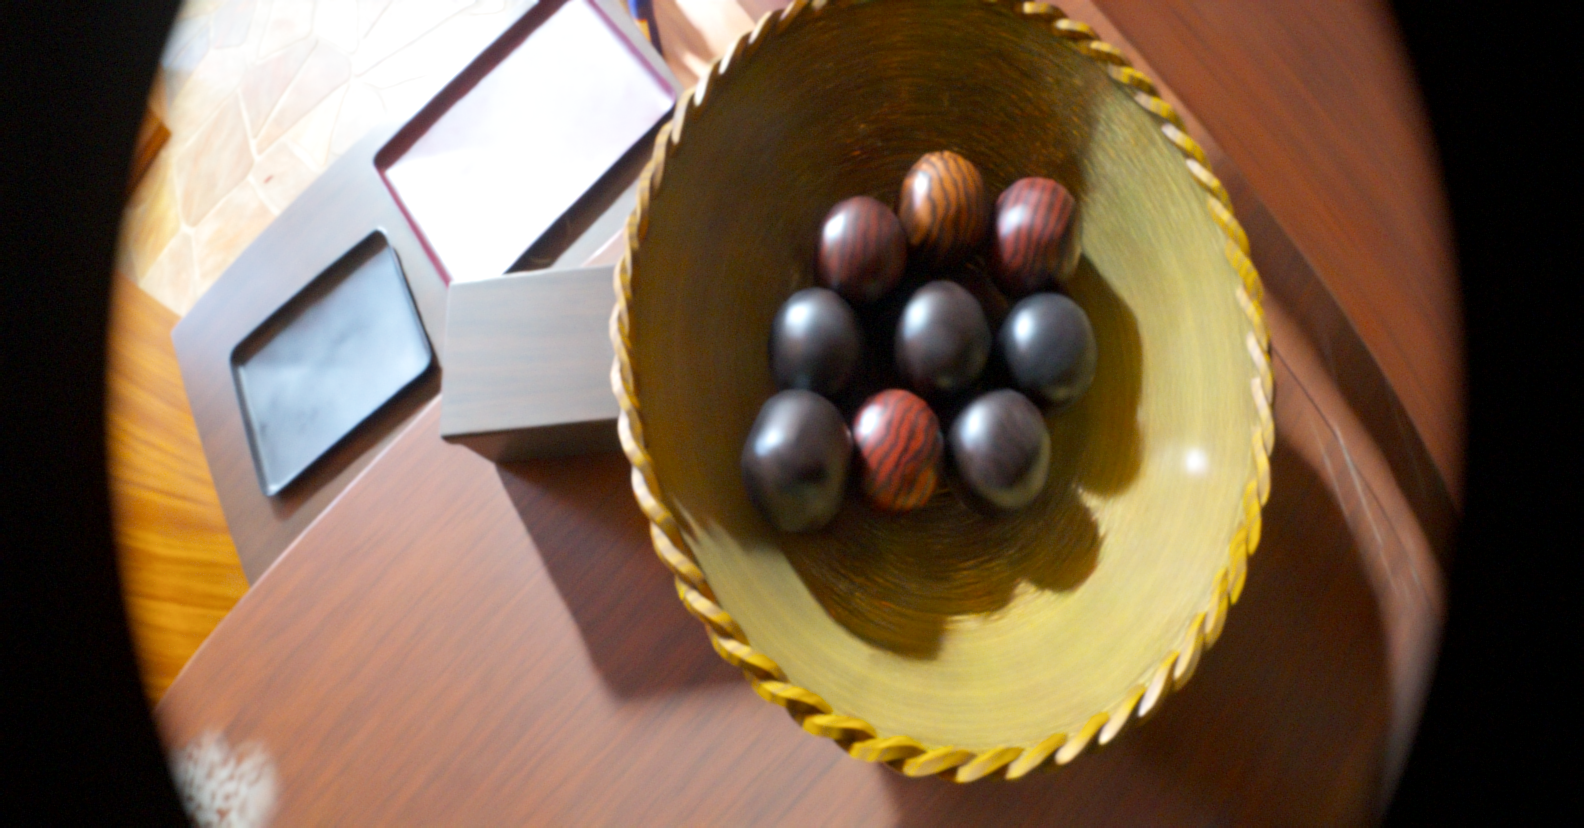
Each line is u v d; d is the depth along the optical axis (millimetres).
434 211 881
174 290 1581
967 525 381
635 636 389
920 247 385
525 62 946
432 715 373
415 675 378
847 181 420
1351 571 406
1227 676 388
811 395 332
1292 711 383
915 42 400
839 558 359
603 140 913
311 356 825
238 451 792
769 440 317
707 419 359
